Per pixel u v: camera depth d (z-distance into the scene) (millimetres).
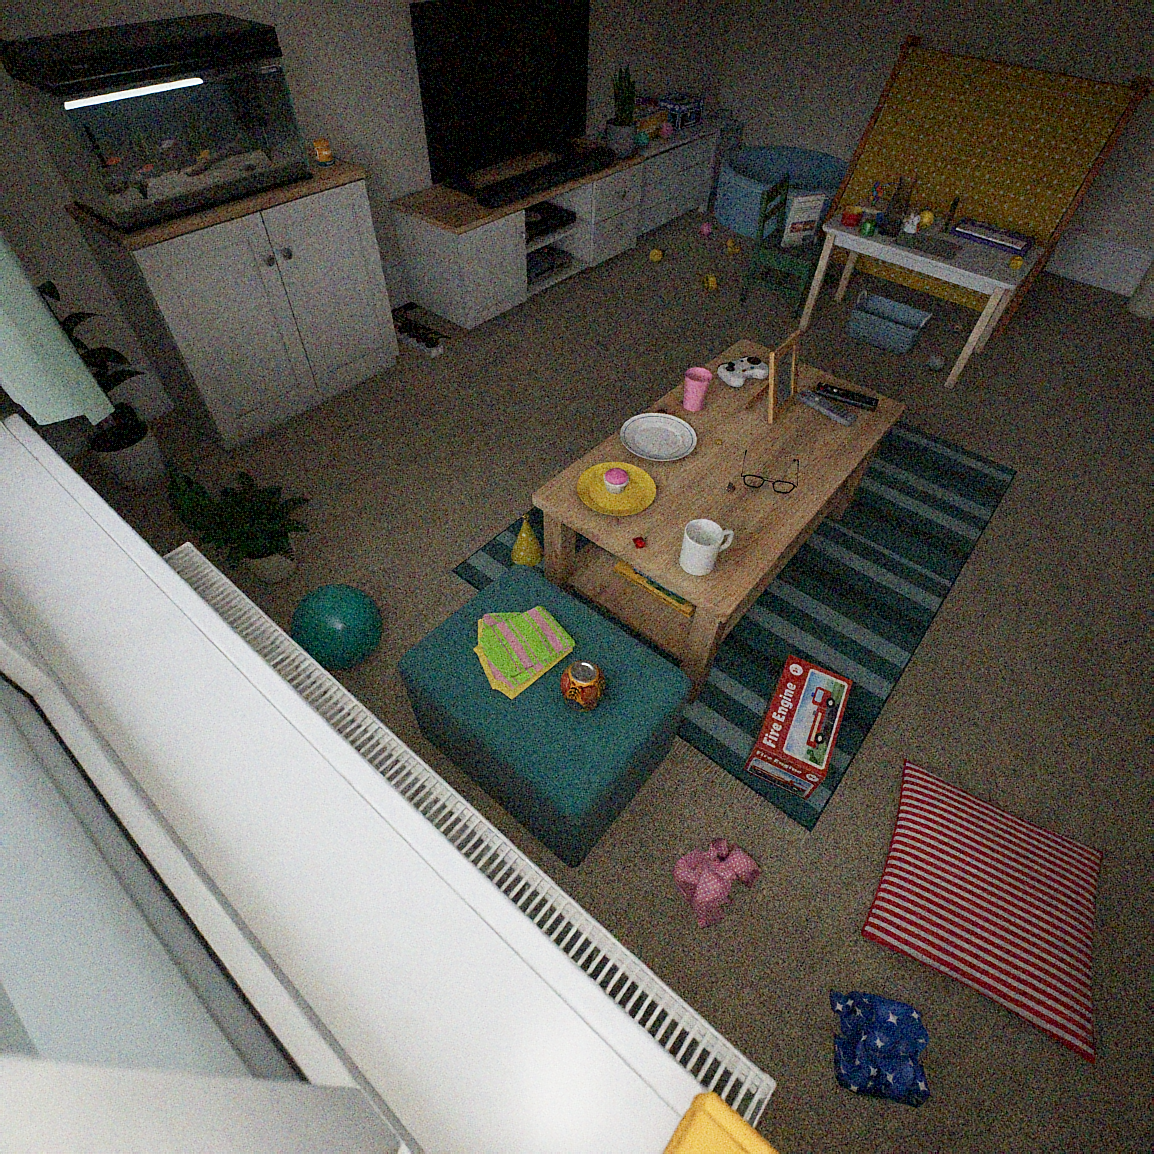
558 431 2380
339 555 1944
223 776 671
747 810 1470
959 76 2823
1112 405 2622
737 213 3593
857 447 1668
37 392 904
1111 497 2237
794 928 1311
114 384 1953
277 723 713
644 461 1602
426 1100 503
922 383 2679
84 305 2024
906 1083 1064
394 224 2743
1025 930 1230
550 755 1147
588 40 2746
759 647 1763
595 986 559
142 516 2027
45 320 836
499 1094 507
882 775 1535
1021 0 2941
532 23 2491
